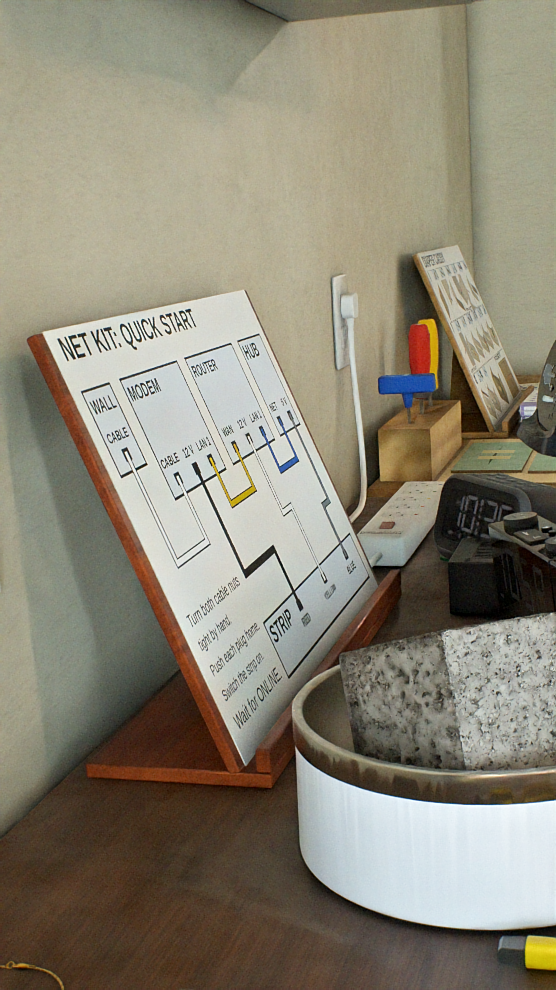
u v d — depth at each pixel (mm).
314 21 1595
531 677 695
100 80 994
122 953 664
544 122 2806
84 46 966
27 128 880
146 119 1081
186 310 1076
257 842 775
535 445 1154
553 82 2785
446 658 673
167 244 1126
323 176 1636
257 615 969
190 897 716
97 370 885
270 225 1417
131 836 793
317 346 1606
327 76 1656
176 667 1145
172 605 852
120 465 862
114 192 1018
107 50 1006
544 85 2791
